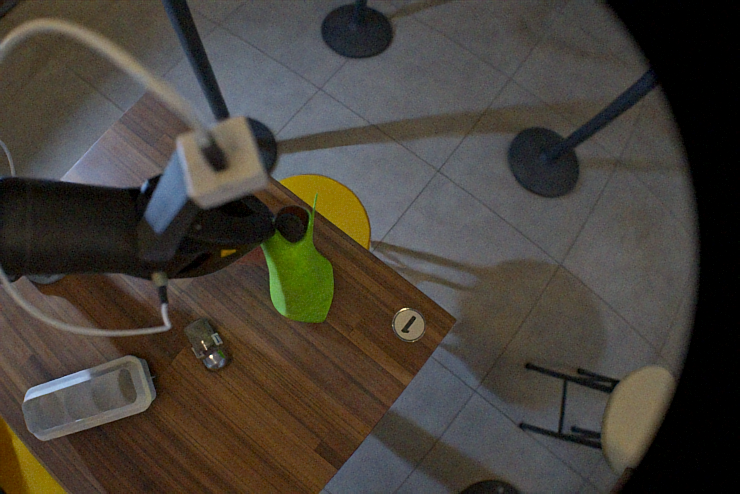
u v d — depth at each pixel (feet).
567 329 3.981
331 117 4.636
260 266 1.809
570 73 4.676
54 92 4.925
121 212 0.744
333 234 1.828
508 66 4.718
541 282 4.106
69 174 1.959
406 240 4.272
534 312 4.040
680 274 4.027
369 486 3.738
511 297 4.087
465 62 4.747
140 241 0.746
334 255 1.806
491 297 4.098
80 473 1.631
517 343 3.979
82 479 1.625
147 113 2.015
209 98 3.309
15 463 2.519
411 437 3.827
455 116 4.579
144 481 1.618
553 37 4.814
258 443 1.640
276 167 4.524
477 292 4.116
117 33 5.091
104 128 4.747
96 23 5.163
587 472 3.621
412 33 4.872
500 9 4.937
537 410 3.815
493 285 4.125
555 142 4.340
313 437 1.637
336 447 1.624
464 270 4.174
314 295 1.459
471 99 4.624
